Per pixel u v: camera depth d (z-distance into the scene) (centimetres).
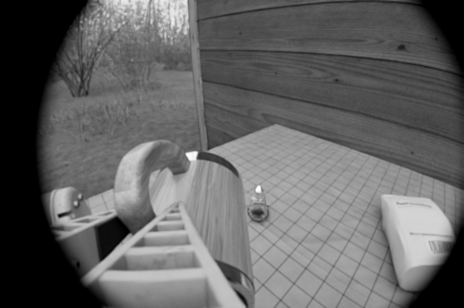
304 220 42.6
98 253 5.7
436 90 52.9
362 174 58.9
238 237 10.8
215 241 9.3
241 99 116.3
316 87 81.4
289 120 96.7
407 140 63.7
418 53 53.0
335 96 77.0
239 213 12.8
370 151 74.0
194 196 11.5
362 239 37.8
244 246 10.9
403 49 55.7
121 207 6.9
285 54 86.5
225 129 137.6
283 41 84.7
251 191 50.9
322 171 60.1
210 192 12.3
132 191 7.0
